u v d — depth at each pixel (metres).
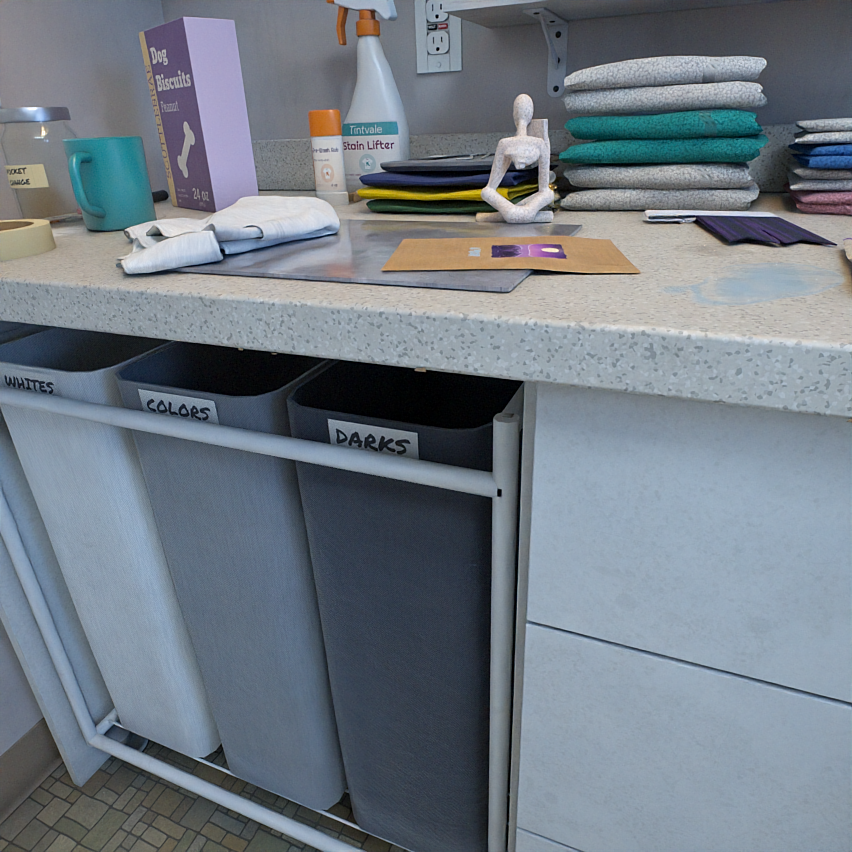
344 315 0.382
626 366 0.327
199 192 0.832
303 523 0.667
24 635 0.882
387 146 0.879
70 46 0.904
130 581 0.786
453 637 0.601
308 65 0.985
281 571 0.672
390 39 0.921
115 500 0.729
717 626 0.400
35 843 0.933
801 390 0.299
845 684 0.382
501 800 0.636
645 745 0.467
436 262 0.453
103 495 0.728
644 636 0.426
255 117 1.058
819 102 0.757
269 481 0.621
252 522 0.647
